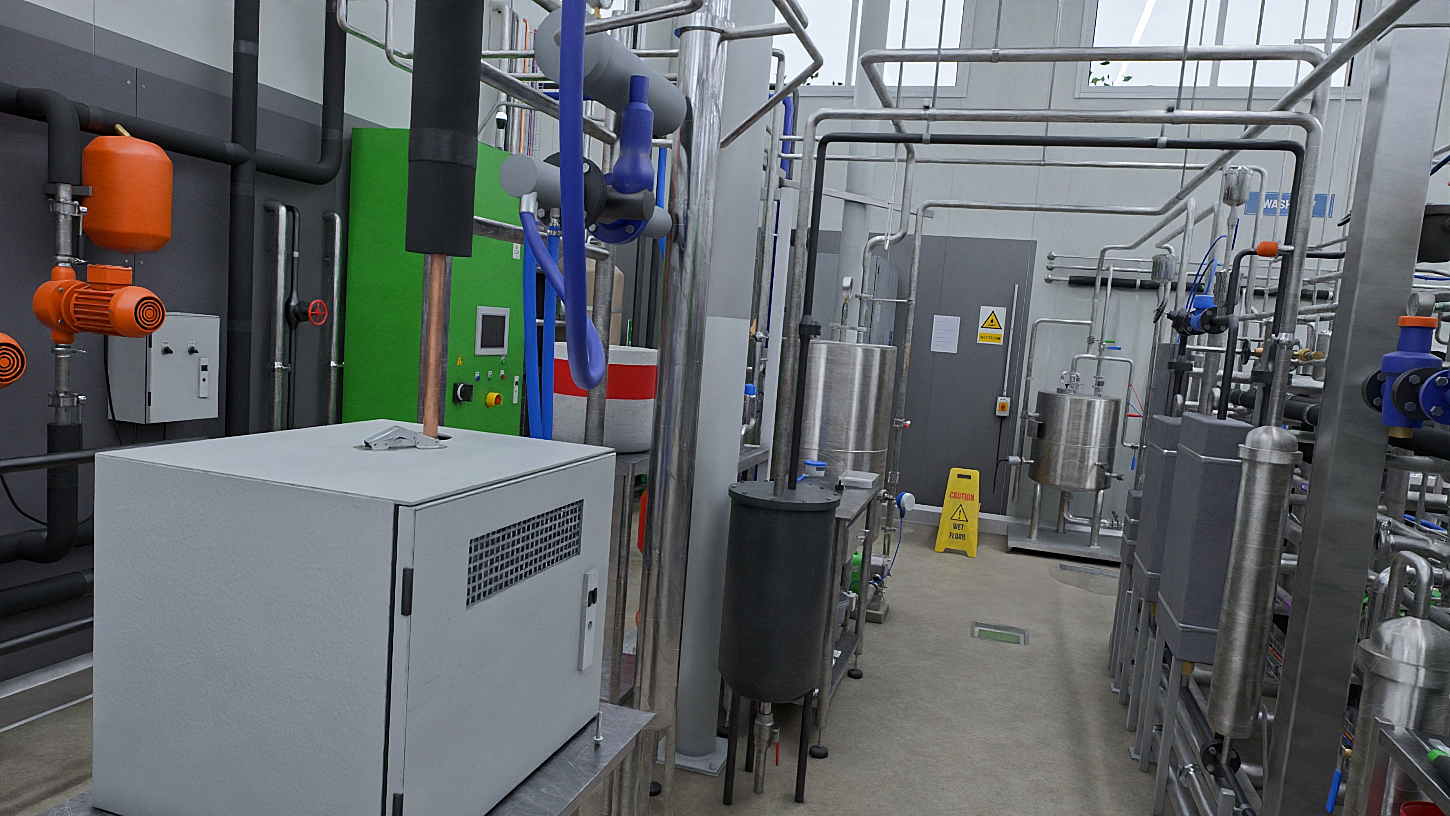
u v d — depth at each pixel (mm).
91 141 3053
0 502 3034
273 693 1026
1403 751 1360
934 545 6936
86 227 3040
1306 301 6807
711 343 3090
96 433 3330
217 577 1037
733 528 2914
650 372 2679
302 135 4119
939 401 7650
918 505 7754
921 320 7643
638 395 2649
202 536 1039
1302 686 2325
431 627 1008
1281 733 2395
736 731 2943
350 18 4331
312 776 1019
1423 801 1421
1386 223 2195
